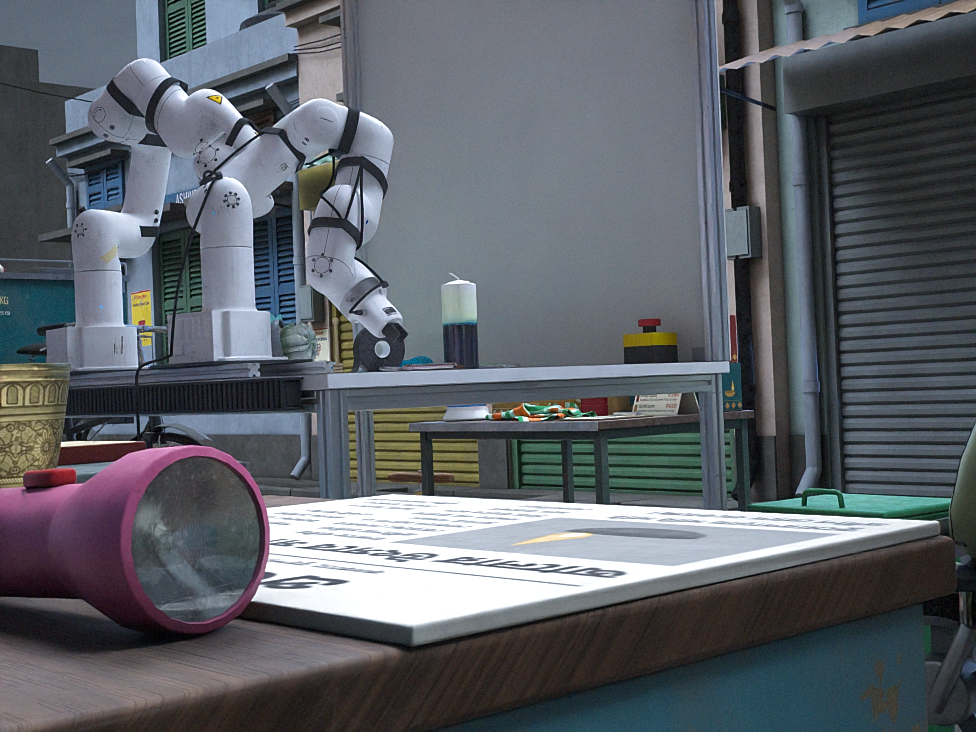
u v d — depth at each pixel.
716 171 2.382
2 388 0.672
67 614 0.443
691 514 0.621
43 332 4.445
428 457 3.297
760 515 0.604
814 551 0.493
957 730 3.102
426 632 0.366
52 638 0.400
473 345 2.240
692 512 0.630
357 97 3.099
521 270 2.748
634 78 2.526
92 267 2.358
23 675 0.347
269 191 2.241
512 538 0.558
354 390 1.824
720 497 2.376
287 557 0.526
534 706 0.401
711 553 0.484
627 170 2.543
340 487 1.810
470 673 0.377
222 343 2.021
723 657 0.460
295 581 0.456
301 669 0.343
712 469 2.364
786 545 0.497
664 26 2.473
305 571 0.482
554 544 0.532
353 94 3.090
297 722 0.338
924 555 0.537
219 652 0.368
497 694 0.383
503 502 0.723
